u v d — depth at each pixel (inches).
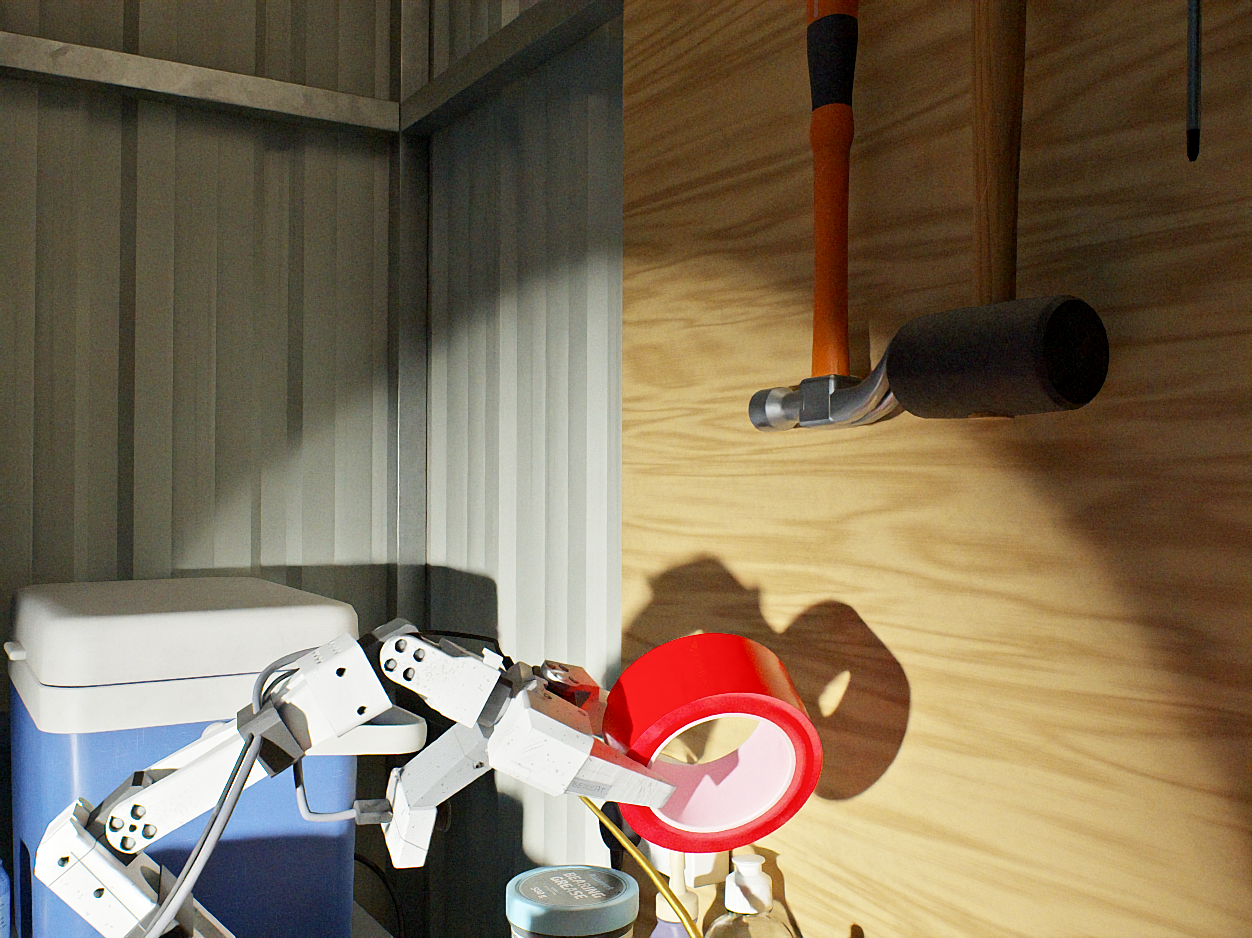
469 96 53.28
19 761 41.72
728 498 34.61
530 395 50.04
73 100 52.25
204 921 21.44
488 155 53.84
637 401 38.90
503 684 22.39
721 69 35.08
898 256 28.80
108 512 53.45
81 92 52.51
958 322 23.84
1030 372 22.15
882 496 29.20
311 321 58.05
